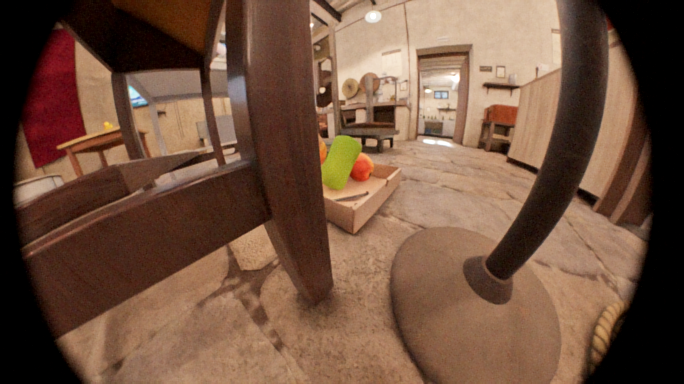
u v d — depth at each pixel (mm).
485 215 249
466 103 1896
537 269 82
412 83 2256
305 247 94
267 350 83
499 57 964
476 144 1870
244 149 65
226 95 853
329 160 426
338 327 113
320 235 107
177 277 136
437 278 127
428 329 81
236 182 56
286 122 61
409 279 141
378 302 137
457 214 278
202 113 1999
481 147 1816
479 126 1719
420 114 5600
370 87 1116
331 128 3310
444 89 4536
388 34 2010
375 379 58
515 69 862
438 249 170
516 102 1078
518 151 642
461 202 325
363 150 1313
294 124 65
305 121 70
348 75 3096
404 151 1215
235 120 63
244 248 229
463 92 2009
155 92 391
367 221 305
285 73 51
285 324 114
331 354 85
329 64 3275
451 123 4561
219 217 51
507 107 1042
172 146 1675
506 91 1136
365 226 289
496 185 399
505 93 1163
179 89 505
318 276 120
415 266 156
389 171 509
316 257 109
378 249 225
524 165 689
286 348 90
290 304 139
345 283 170
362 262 203
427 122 5732
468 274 109
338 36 2691
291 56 50
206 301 120
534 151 453
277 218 70
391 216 318
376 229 277
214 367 50
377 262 199
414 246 193
